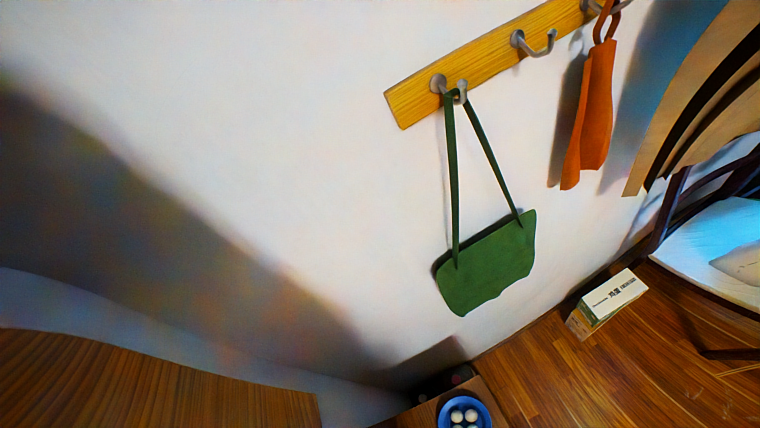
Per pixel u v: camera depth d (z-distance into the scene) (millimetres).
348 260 421
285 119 252
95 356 97
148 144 218
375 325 605
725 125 366
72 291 277
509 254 495
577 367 1005
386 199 363
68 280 274
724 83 279
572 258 802
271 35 199
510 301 833
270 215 319
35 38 150
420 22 227
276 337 509
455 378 995
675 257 732
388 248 433
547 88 321
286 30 200
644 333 933
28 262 244
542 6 232
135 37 165
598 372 946
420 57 251
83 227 241
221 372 428
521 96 318
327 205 338
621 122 424
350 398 767
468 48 244
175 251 305
